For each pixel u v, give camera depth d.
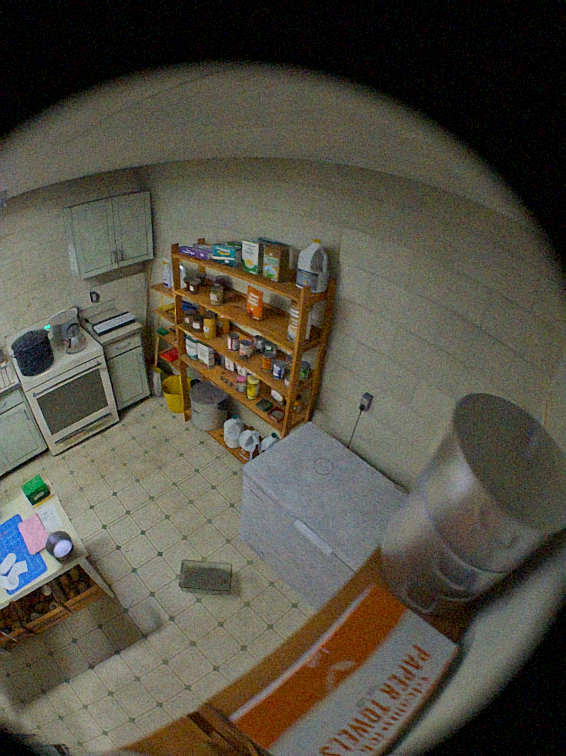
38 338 2.282
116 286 3.102
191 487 2.802
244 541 2.384
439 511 0.446
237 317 2.050
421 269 1.237
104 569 2.245
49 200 2.069
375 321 1.598
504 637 0.305
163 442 3.154
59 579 2.060
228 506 2.677
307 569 1.839
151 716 1.490
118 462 2.973
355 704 0.352
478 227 0.889
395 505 1.672
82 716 1.410
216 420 2.983
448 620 0.523
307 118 0.289
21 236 2.111
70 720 1.366
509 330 1.015
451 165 0.329
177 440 3.174
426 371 1.489
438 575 0.419
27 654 1.667
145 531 2.496
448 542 0.429
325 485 1.777
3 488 2.694
